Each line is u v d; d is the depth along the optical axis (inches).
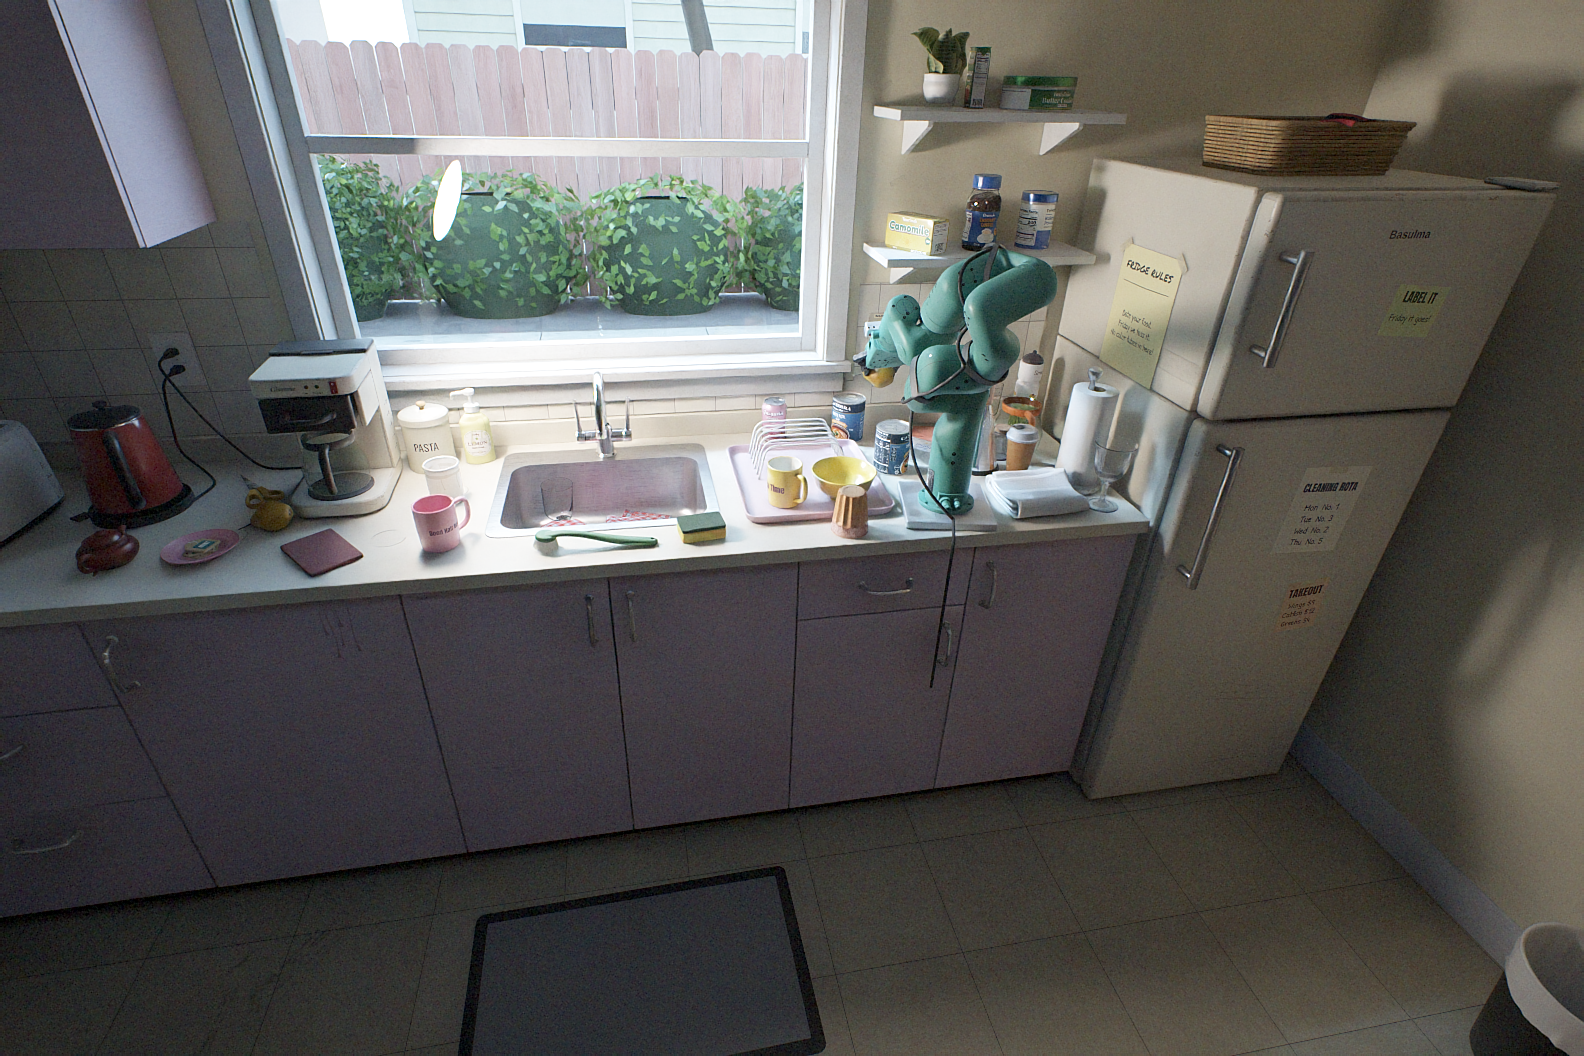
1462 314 62.67
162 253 66.94
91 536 59.02
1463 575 73.72
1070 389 83.06
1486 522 71.39
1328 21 75.11
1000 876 79.18
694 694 71.26
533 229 204.04
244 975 69.11
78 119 51.58
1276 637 77.87
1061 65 72.67
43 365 69.53
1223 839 83.68
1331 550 73.21
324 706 64.59
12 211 53.38
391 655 63.33
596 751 72.51
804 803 81.36
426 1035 65.17
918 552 67.90
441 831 73.93
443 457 69.59
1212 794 88.88
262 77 63.88
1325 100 78.82
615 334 198.54
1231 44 74.52
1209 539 66.55
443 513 61.06
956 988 69.44
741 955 71.26
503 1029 65.42
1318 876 80.10
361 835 72.34
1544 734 68.06
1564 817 67.06
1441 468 74.99
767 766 77.63
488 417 79.07
